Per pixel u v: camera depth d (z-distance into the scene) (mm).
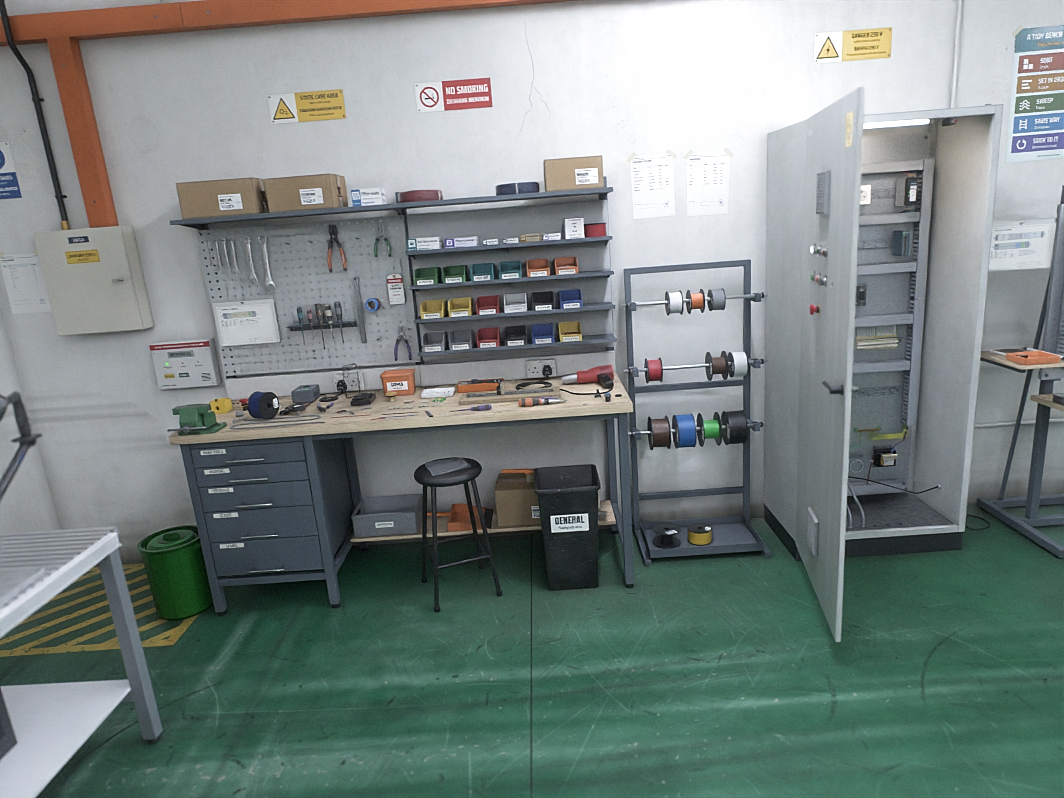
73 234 3355
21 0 3205
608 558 3551
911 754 2172
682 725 2366
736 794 2073
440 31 3247
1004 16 3243
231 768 2326
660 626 2938
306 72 3289
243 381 3576
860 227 3405
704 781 2129
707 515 3874
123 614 2336
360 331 3492
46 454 3763
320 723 2509
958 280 3242
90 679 2870
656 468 3802
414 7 3154
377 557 3752
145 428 3729
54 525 3835
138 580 3695
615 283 3547
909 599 2997
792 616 2938
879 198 3370
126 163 3388
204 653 2992
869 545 3364
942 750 2178
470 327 3536
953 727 2268
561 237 3425
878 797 2026
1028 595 2961
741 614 2980
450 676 2716
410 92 3313
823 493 2712
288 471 3096
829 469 2601
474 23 3239
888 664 2594
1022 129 3368
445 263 3454
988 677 2486
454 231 3415
